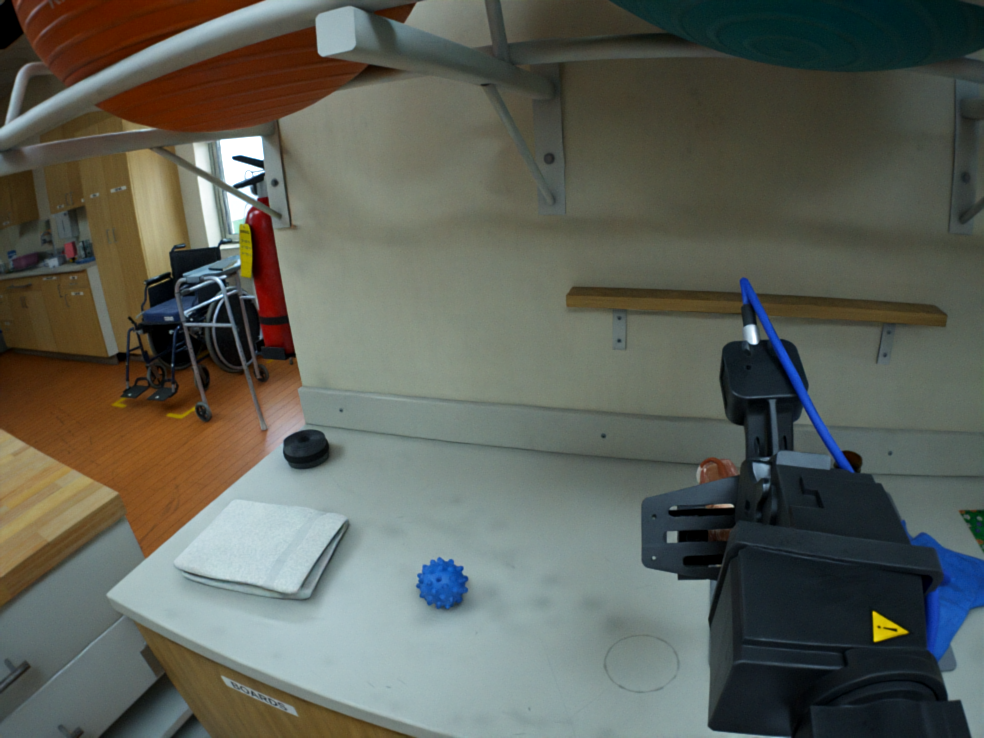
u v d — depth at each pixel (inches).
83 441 109.65
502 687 19.35
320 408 40.10
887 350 27.24
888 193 24.49
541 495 31.28
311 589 24.04
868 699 4.11
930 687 4.13
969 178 22.23
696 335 30.72
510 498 31.20
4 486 27.74
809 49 11.67
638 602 23.02
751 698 4.92
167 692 34.10
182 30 12.58
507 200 31.02
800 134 24.96
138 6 11.44
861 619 4.95
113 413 123.73
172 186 146.09
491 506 30.60
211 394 132.02
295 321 38.77
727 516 12.00
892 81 22.25
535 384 34.94
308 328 38.64
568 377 34.09
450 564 23.41
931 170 23.20
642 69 26.16
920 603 4.99
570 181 29.58
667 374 32.11
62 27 11.51
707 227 28.31
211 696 25.13
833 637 4.78
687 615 21.94
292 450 34.68
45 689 21.58
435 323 35.40
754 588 5.63
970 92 20.66
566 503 30.40
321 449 35.48
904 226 24.80
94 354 156.81
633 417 33.05
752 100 25.09
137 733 29.96
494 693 19.10
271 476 34.33
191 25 12.55
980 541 22.16
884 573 5.58
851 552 5.91
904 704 3.93
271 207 35.56
